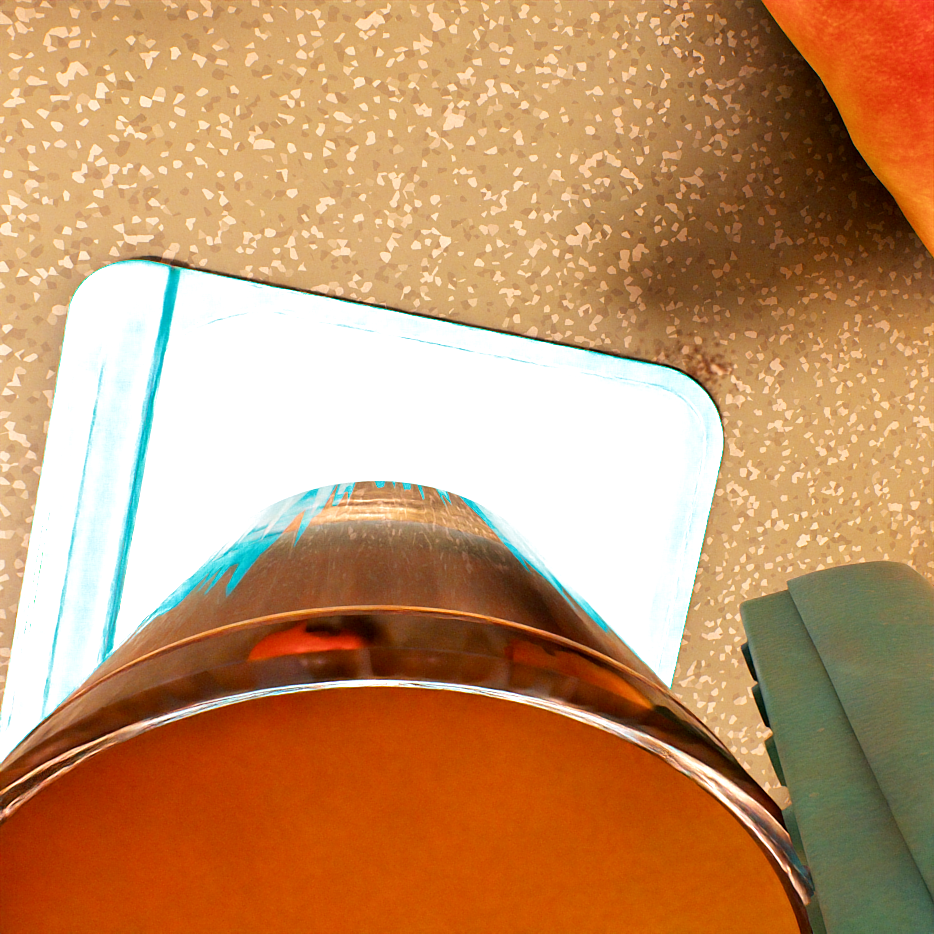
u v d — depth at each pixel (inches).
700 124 13.65
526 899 2.59
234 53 11.73
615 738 2.49
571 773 2.52
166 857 2.51
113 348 11.43
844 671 2.35
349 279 12.49
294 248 12.24
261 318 12.05
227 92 11.76
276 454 12.27
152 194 11.67
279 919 2.57
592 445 13.55
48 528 11.47
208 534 12.15
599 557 13.81
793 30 13.08
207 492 12.08
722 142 13.79
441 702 2.45
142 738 2.43
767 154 14.02
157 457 11.89
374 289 12.60
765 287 14.30
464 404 12.92
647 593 14.13
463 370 12.88
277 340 12.11
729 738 15.16
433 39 12.41
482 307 13.06
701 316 14.05
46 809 2.46
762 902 2.63
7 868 2.50
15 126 11.14
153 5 11.40
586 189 13.28
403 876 2.56
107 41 11.31
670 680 14.52
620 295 13.64
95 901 2.53
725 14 13.55
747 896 2.63
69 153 11.34
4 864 2.49
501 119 12.80
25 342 11.47
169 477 11.94
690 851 2.58
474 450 13.04
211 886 2.54
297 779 2.48
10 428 11.54
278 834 2.51
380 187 12.45
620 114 13.28
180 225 11.80
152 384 11.73
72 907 2.53
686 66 13.48
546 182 13.10
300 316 12.20
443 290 12.88
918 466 15.55
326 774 2.48
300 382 12.24
